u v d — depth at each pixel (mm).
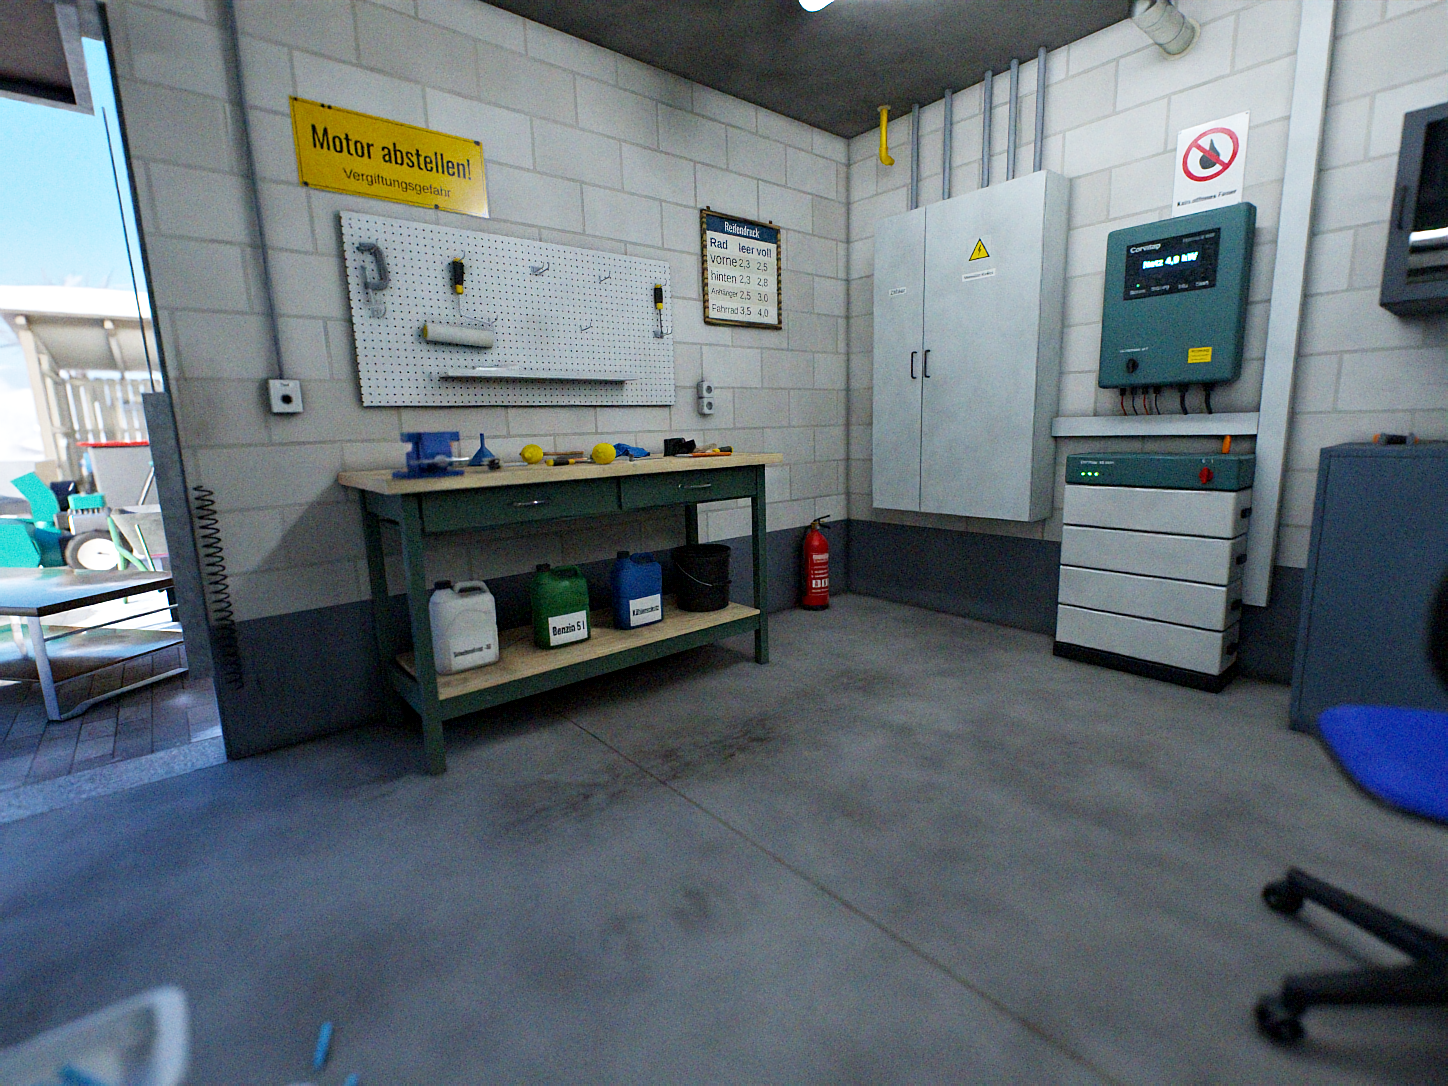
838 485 3943
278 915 1463
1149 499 2549
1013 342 2903
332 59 2138
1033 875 1519
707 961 1303
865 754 2093
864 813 1779
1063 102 2833
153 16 1864
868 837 1676
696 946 1341
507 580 2706
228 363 2056
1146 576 2601
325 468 2253
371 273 2254
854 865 1571
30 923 1461
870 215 3628
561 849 1664
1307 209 2255
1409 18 2066
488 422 2586
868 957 1301
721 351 3274
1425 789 957
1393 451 1897
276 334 2102
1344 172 2219
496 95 2469
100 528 5221
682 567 2821
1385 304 1908
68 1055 812
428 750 2029
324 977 1291
